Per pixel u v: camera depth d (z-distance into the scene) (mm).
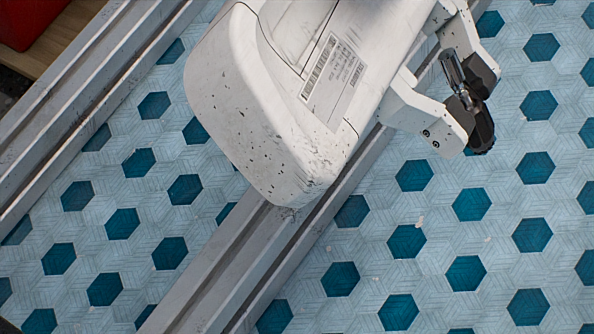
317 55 577
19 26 2017
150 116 1014
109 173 988
